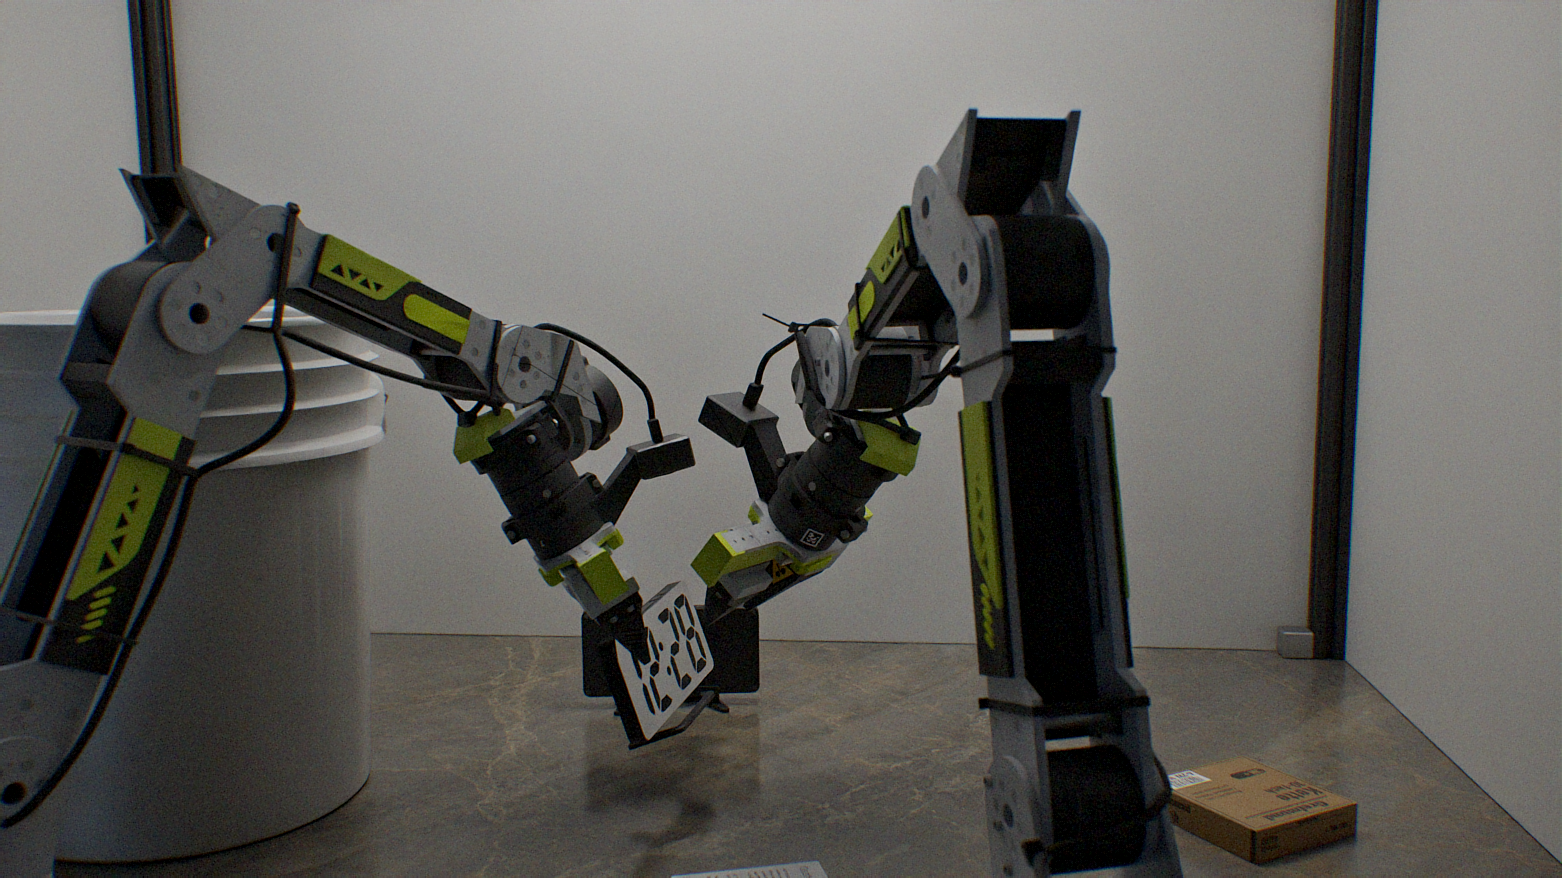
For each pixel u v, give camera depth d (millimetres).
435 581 1497
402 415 1475
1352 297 1337
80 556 713
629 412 1451
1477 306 1063
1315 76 1341
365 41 1424
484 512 1481
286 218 796
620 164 1416
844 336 889
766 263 1416
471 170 1432
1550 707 939
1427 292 1167
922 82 1377
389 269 857
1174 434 1400
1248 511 1403
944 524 1435
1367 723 1199
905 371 898
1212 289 1377
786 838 970
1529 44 978
